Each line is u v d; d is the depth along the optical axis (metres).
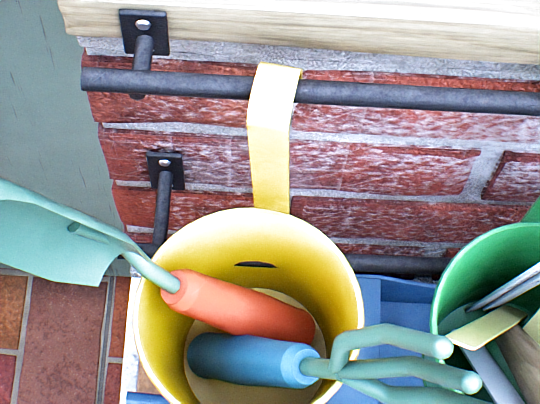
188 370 0.554
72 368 1.286
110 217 1.177
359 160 0.562
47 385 1.271
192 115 0.517
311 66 0.483
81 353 1.298
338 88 0.410
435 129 0.530
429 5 0.426
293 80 0.406
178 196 0.610
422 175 0.578
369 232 0.652
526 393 0.469
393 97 0.411
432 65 0.477
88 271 0.448
